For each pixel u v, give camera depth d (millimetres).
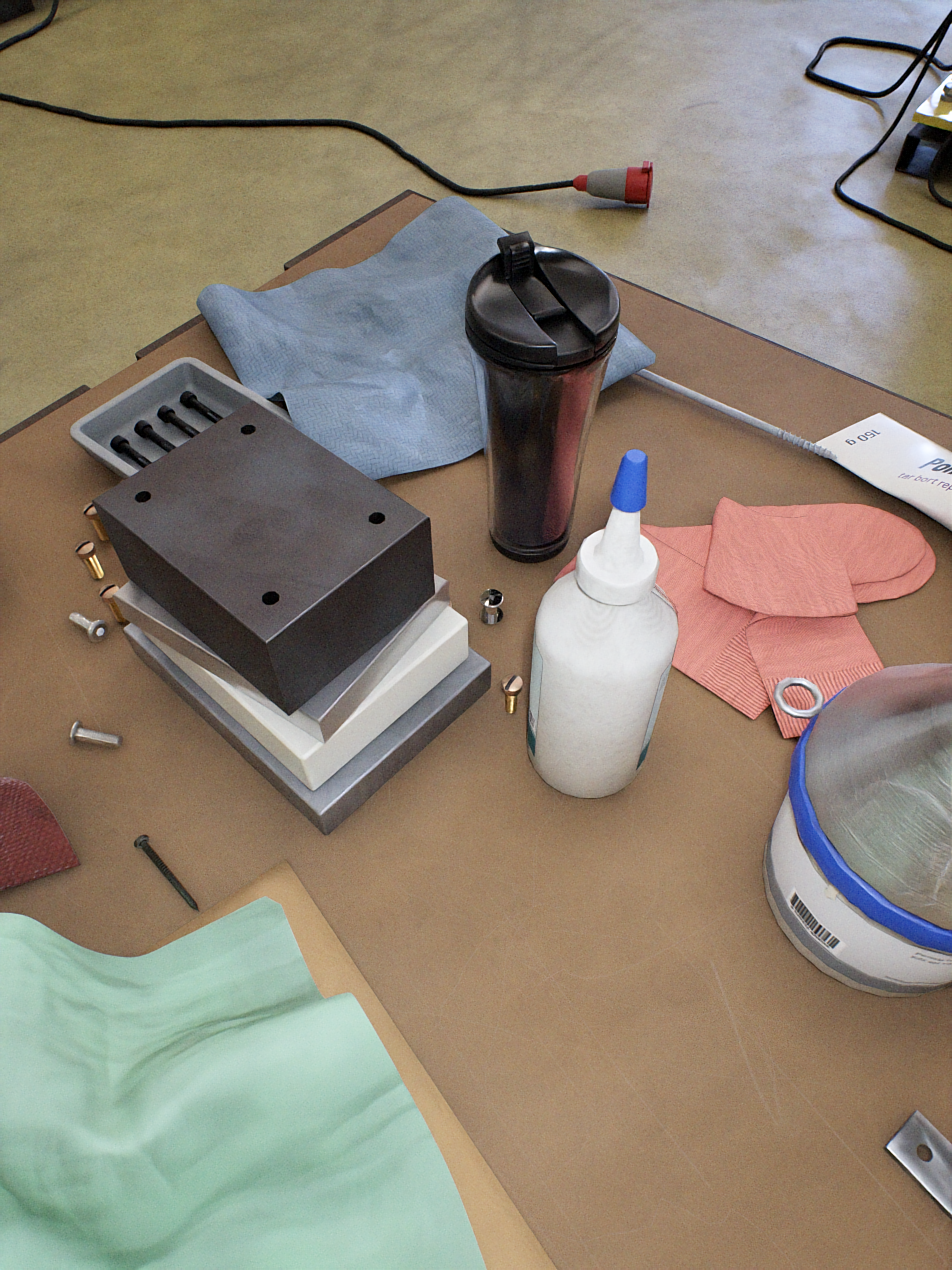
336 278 667
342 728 389
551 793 425
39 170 2107
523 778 430
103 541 524
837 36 2516
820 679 459
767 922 388
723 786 427
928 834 289
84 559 494
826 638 473
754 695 454
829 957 360
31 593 501
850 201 1976
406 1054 358
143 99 2322
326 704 373
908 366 1646
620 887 398
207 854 409
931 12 2609
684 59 2435
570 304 404
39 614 492
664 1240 321
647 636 341
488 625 485
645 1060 356
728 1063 355
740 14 2614
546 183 1989
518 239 411
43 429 582
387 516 367
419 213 736
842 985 372
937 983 346
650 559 328
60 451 570
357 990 372
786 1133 341
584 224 1945
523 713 452
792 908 365
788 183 2040
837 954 353
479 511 535
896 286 1796
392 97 2316
